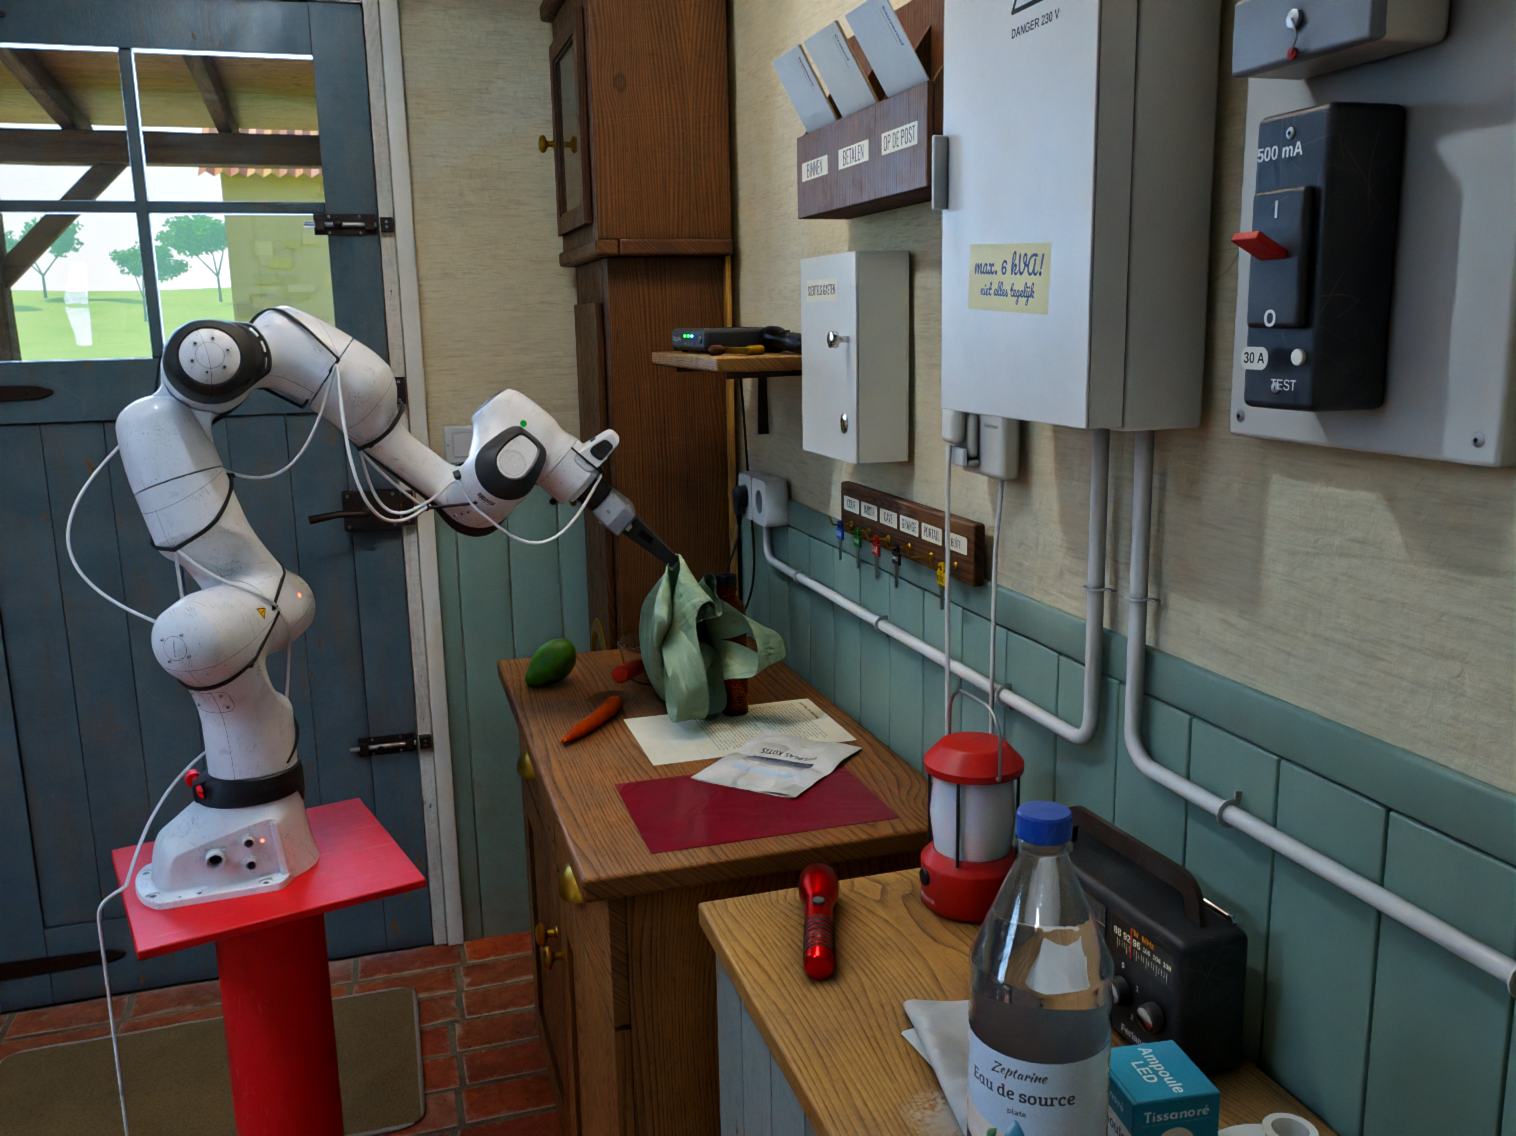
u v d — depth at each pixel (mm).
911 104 1358
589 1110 1732
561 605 2818
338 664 2695
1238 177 991
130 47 2366
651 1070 1417
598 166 2194
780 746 1719
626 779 1629
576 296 2705
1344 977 934
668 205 2242
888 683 1756
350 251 2546
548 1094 2305
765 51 2085
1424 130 778
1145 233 994
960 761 1247
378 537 2664
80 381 2441
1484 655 803
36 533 2473
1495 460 748
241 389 1527
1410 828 862
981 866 1260
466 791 2822
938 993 1136
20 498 2454
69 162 5133
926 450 1597
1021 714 1387
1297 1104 968
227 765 1572
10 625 2489
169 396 1551
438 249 2604
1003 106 1096
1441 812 834
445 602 2732
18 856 2562
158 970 2688
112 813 2610
